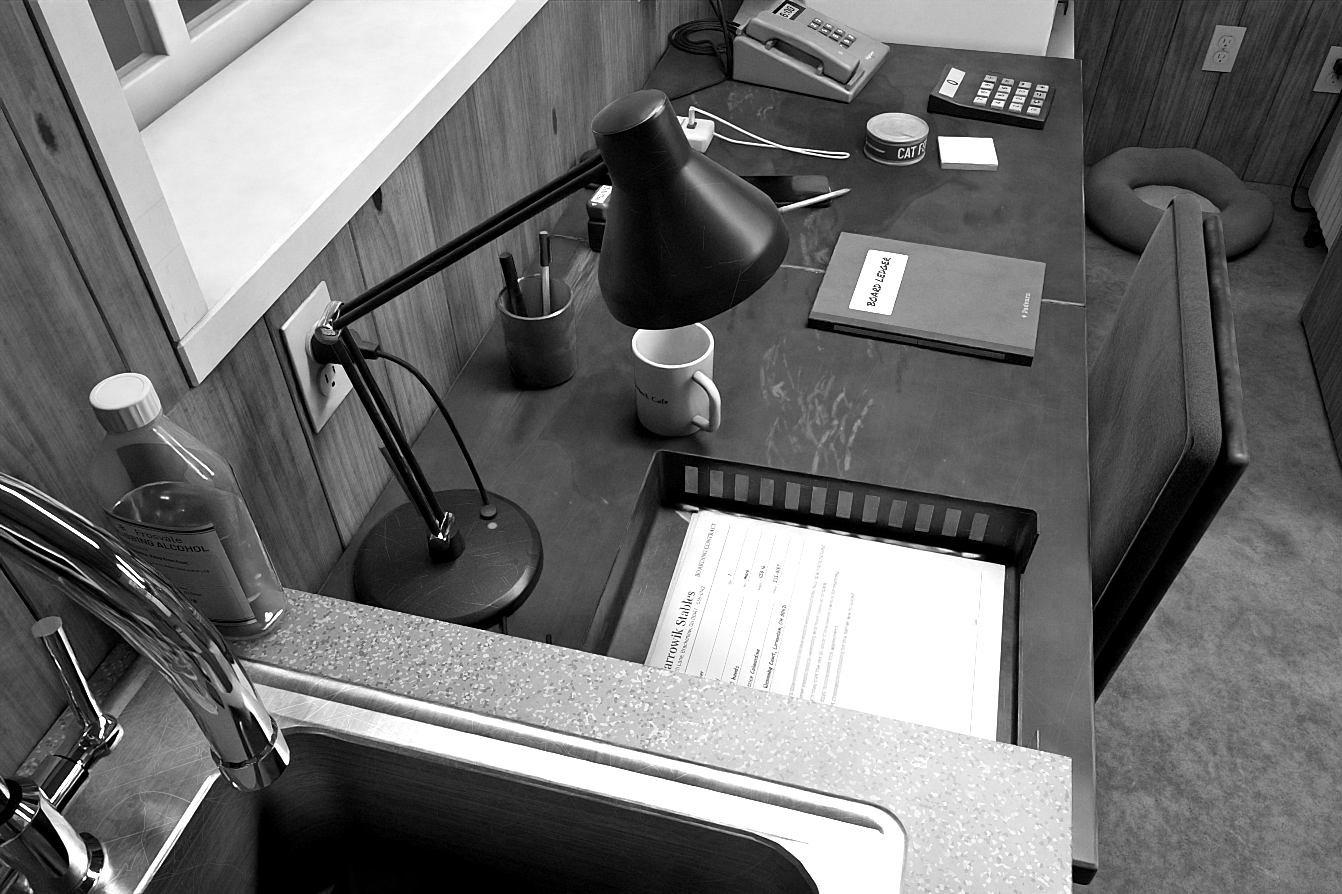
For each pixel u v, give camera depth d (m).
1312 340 2.340
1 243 0.586
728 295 0.685
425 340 1.115
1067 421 1.107
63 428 0.652
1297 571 1.919
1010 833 0.616
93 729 0.603
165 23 0.987
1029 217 1.395
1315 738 1.677
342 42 1.101
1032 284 1.261
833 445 1.087
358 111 0.988
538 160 1.342
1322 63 2.662
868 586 0.941
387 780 0.686
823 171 1.492
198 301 0.746
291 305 0.866
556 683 0.695
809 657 0.887
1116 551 0.993
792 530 0.991
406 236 1.037
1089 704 0.862
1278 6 2.604
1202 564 1.935
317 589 0.985
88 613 0.699
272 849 0.716
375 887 0.743
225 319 0.779
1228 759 1.652
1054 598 0.940
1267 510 2.028
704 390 1.072
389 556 0.963
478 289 1.228
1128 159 2.776
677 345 1.110
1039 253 1.334
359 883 0.745
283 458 0.893
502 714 0.679
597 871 0.687
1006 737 0.837
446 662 0.709
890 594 0.934
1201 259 1.062
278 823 0.712
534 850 0.692
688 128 1.535
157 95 0.992
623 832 0.649
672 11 1.836
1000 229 1.375
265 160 0.923
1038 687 0.874
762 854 0.621
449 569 0.948
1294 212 2.787
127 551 0.356
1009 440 1.088
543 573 0.971
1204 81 2.761
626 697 0.687
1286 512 2.023
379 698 0.685
